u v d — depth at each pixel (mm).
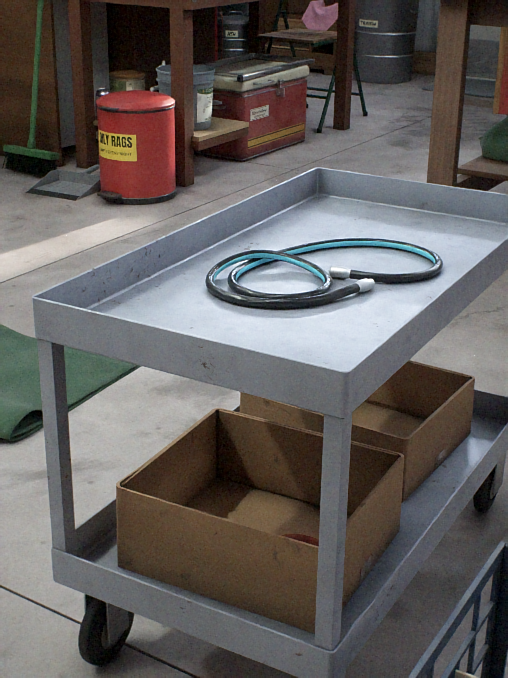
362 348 1382
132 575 1573
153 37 4933
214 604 1511
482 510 2038
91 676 1627
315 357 1353
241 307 1512
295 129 5013
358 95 5633
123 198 4046
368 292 1575
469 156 4866
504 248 1649
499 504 2099
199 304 1521
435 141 3304
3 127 4696
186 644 1699
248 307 1513
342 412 1205
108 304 1517
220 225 1778
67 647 1688
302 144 5053
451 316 1479
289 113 4936
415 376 2018
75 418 2417
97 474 2187
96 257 3471
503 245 1640
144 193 4040
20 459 2241
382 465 1659
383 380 1290
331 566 1293
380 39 6569
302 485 1746
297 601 1448
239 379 1262
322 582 1309
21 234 3691
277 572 1446
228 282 1581
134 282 1590
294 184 1987
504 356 2770
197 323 1454
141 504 1525
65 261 3430
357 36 6673
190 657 1670
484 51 6797
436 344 2838
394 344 1298
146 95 3992
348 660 1393
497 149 3626
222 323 1456
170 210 3989
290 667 1380
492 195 1902
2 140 4726
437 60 3216
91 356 2717
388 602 1496
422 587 1846
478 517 2055
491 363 2728
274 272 1652
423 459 1803
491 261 1599
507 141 3612
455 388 1979
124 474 2189
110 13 4841
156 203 4075
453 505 1697
